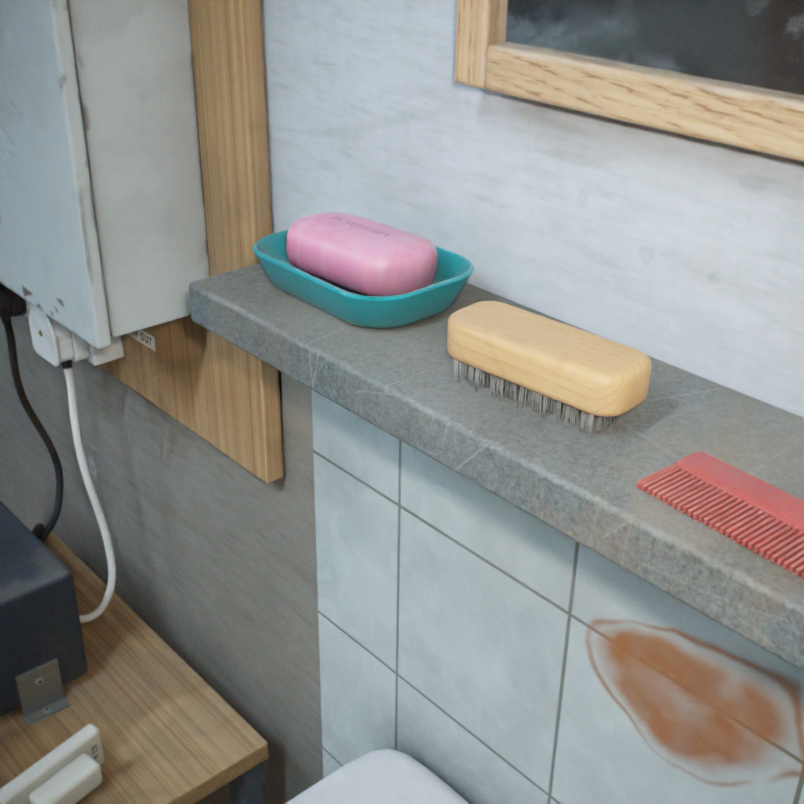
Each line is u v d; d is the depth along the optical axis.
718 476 0.413
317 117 0.667
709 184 0.469
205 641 1.069
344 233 0.555
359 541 0.767
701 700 0.556
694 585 0.380
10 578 0.953
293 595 0.893
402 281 0.540
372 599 0.778
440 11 0.559
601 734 0.627
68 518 1.273
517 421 0.459
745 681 0.529
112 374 0.991
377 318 0.529
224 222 0.754
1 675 0.951
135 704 1.002
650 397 0.480
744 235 0.464
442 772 0.778
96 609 1.042
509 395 0.478
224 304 0.575
